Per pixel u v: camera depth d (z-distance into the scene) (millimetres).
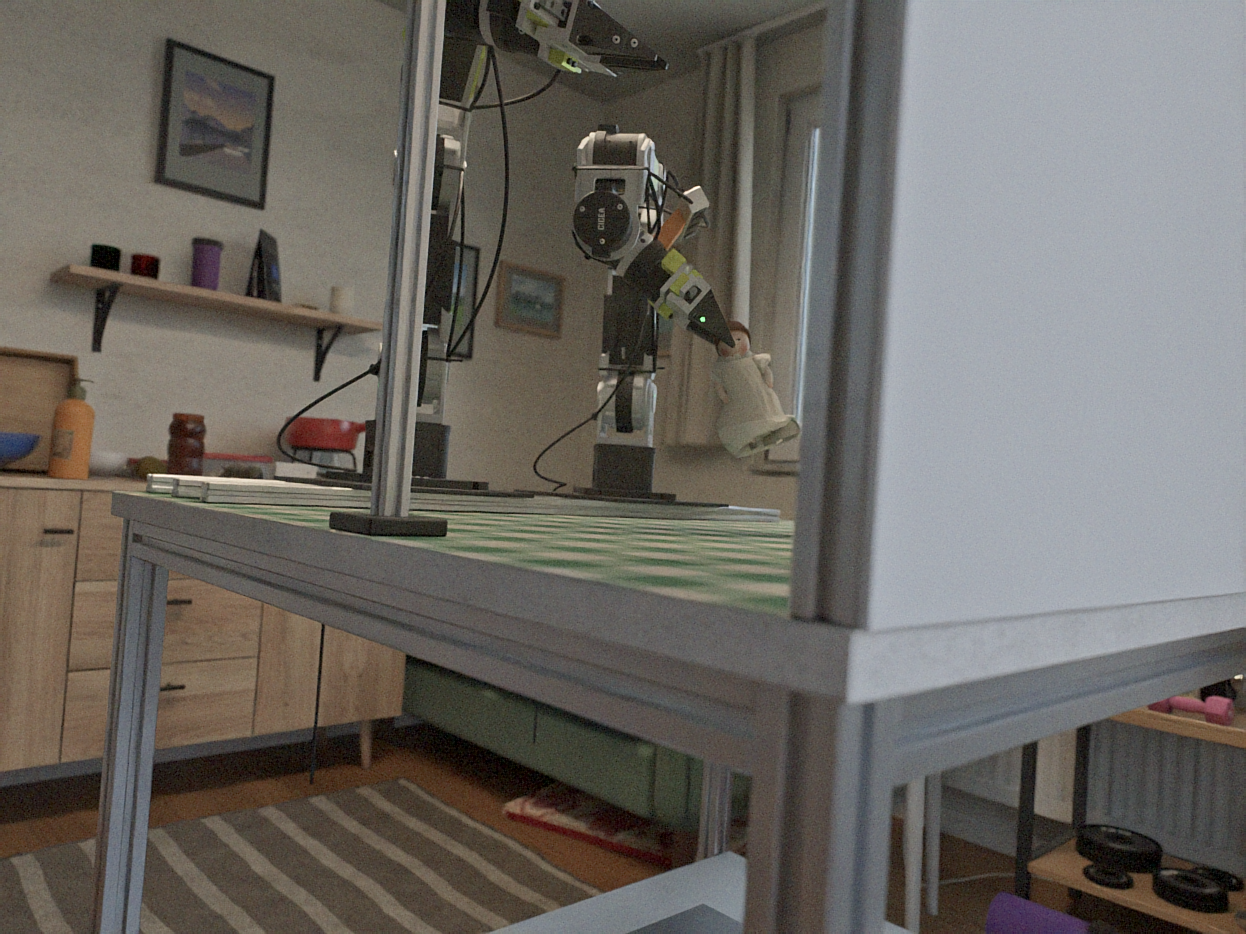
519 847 2166
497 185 3359
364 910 1807
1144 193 480
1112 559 466
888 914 1967
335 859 2032
